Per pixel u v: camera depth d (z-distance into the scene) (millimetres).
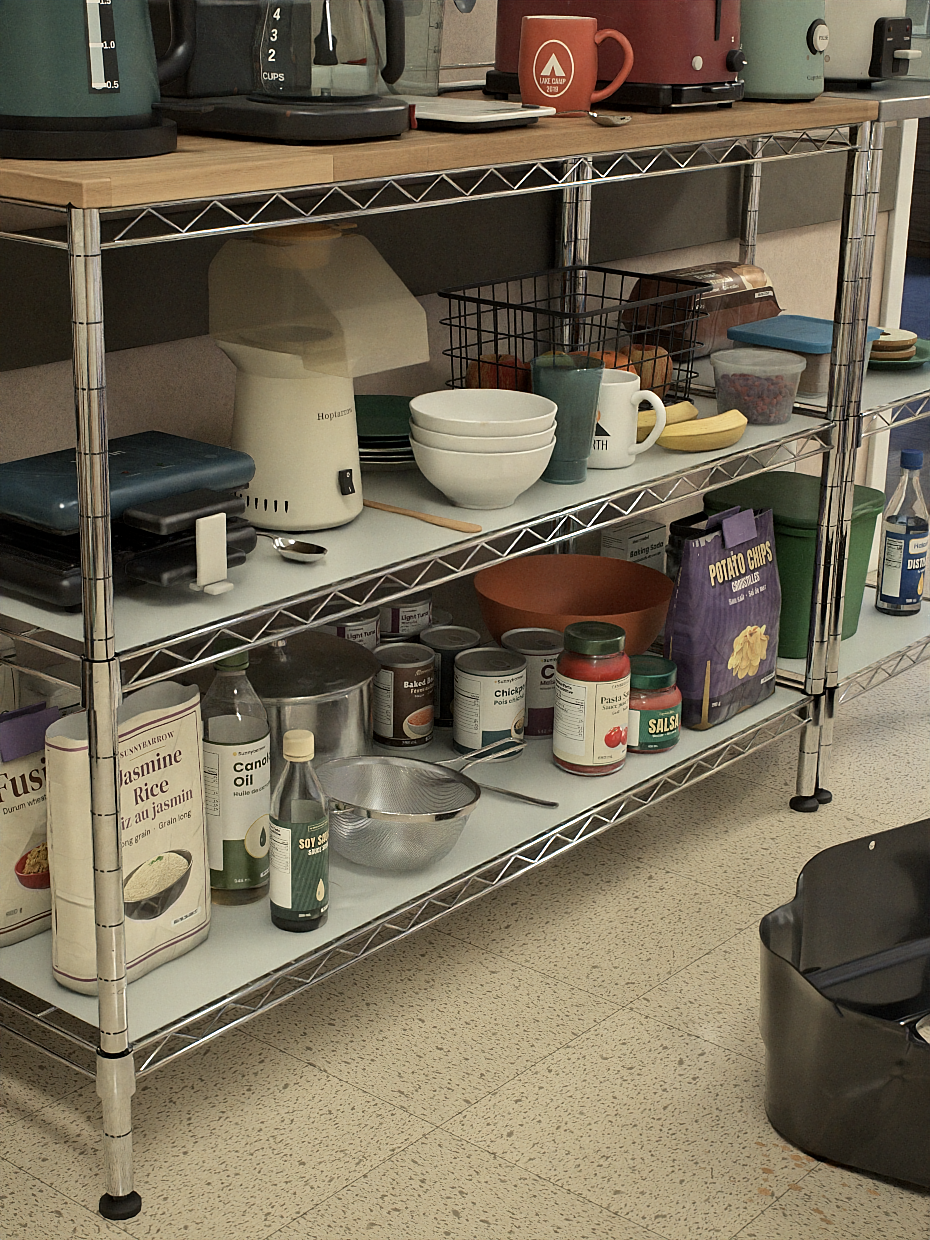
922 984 2149
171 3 1737
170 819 1858
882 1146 1843
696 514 2823
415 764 2189
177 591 1802
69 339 2113
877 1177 1877
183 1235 1771
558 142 1927
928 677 3145
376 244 2445
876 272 3454
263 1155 1889
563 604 2739
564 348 2738
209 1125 1933
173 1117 1945
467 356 2498
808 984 1849
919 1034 2094
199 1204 1814
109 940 1709
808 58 2299
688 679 2459
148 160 1629
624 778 2340
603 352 2365
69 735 1810
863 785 2741
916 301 6372
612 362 2449
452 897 2398
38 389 2115
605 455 2232
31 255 2051
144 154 1643
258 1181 1849
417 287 2521
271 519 1965
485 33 2536
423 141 1819
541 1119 1956
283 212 2312
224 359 2313
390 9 1738
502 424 2009
